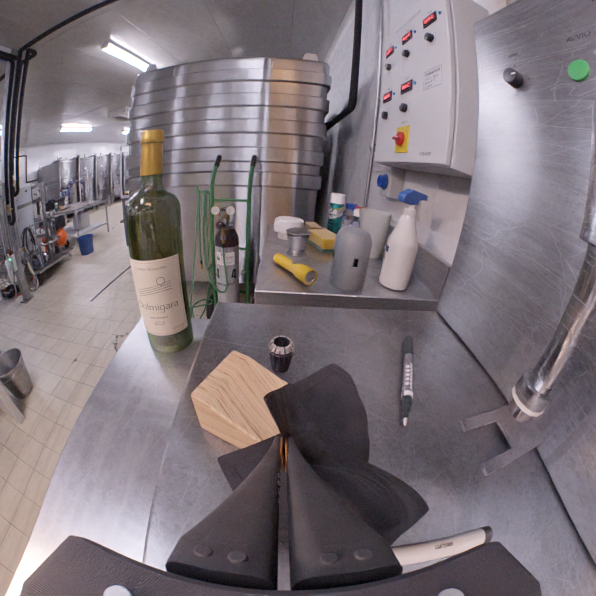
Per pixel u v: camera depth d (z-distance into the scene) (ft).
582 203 0.350
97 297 6.613
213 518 0.165
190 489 0.429
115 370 0.928
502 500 0.349
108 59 4.803
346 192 6.145
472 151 1.389
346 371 0.852
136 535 0.361
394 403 0.726
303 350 0.936
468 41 0.860
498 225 0.798
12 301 5.340
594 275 0.232
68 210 9.911
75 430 0.598
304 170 5.074
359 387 0.787
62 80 4.428
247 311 1.136
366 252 1.882
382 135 2.531
